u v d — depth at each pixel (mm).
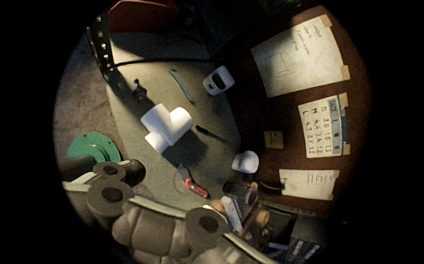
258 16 223
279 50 239
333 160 216
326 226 207
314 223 263
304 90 238
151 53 258
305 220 308
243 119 452
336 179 211
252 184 481
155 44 266
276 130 357
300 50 196
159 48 277
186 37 356
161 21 223
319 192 270
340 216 181
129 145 207
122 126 200
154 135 206
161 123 209
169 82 299
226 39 359
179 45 332
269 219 600
